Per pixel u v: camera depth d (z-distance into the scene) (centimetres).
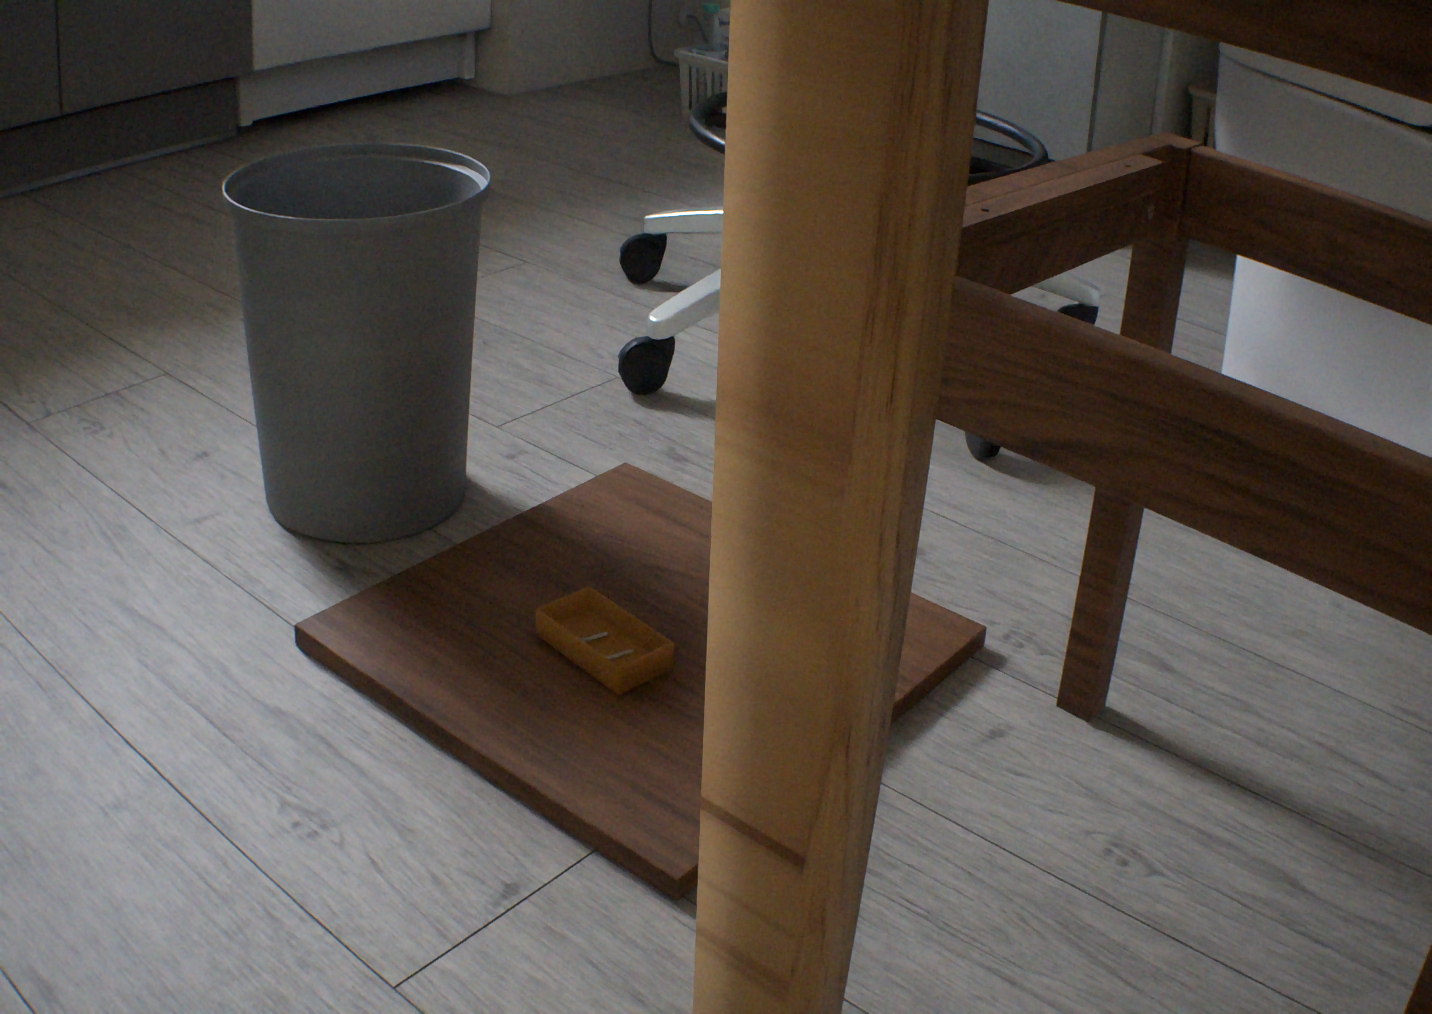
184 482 141.4
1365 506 54.2
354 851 97.0
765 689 51.1
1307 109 144.4
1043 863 100.2
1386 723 116.4
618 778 103.3
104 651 114.9
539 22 295.6
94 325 176.6
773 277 45.5
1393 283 88.9
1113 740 113.4
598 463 150.5
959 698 117.6
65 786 99.5
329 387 125.5
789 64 42.6
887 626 51.7
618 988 88.0
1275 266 94.8
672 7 325.8
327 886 93.7
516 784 103.1
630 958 90.3
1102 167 88.6
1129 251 229.0
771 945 55.1
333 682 114.1
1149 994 88.8
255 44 249.2
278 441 130.2
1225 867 100.0
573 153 256.6
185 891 91.7
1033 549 140.2
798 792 51.6
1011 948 92.6
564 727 108.1
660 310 163.7
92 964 84.7
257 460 146.6
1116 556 109.5
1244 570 138.9
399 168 140.3
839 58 41.4
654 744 107.0
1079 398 62.5
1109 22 214.1
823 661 48.9
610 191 236.7
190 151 250.8
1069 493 151.3
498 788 104.3
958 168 45.5
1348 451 54.2
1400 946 92.2
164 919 89.1
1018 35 222.1
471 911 93.0
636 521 136.4
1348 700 119.4
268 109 264.5
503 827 100.6
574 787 102.1
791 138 43.4
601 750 106.0
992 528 143.5
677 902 95.2
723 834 55.0
